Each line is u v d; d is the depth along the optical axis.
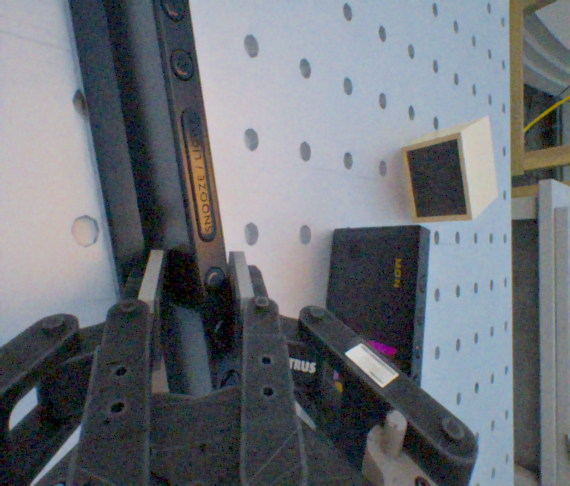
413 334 0.211
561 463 0.595
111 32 0.158
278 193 0.249
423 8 0.375
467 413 0.428
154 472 0.064
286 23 0.256
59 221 0.166
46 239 0.163
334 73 0.287
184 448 0.069
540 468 0.619
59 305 0.166
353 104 0.301
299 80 0.263
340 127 0.291
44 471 0.162
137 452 0.057
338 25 0.291
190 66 0.122
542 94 4.327
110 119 0.163
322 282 0.276
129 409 0.067
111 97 0.163
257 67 0.239
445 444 0.076
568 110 4.004
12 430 0.089
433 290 0.381
